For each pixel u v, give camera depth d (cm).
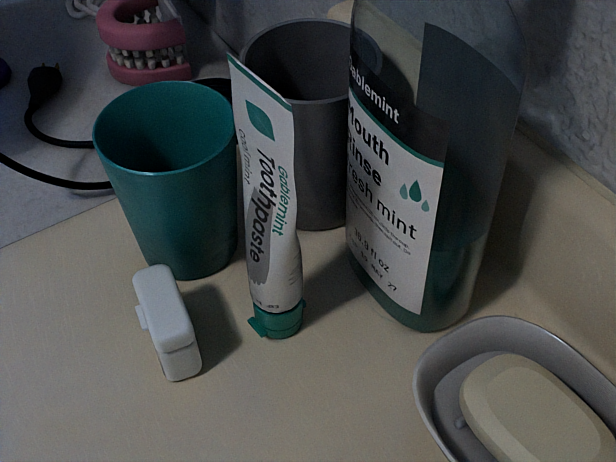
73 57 71.3
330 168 42.9
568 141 38.6
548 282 41.5
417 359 41.1
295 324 41.6
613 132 35.7
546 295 42.2
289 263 36.8
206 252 43.1
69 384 40.6
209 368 41.1
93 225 47.7
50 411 39.6
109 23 64.6
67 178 60.8
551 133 39.4
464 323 40.0
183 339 37.6
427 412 37.3
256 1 63.3
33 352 42.0
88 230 47.5
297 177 43.4
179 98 42.3
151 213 39.6
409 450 37.8
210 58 70.7
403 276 39.0
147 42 64.4
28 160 62.2
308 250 46.3
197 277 44.7
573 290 39.9
